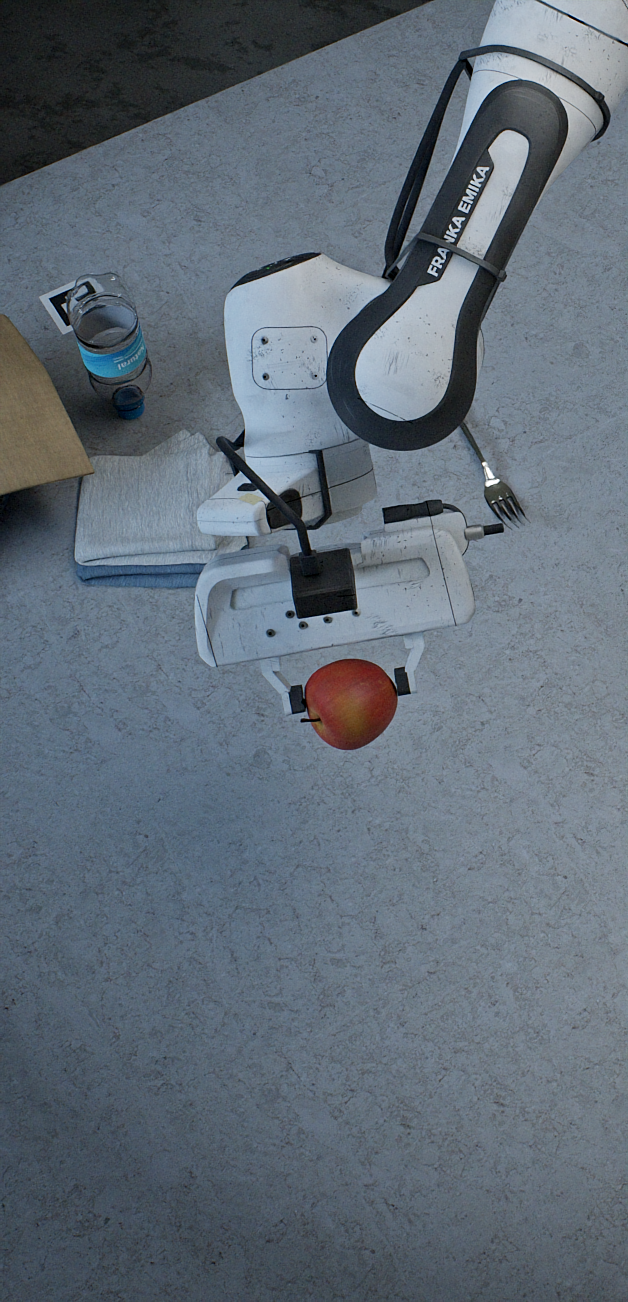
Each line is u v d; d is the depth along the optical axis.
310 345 1.641
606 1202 1.709
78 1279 1.682
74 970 1.827
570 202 2.308
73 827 1.902
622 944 1.831
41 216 2.310
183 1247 1.695
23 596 2.039
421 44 2.448
